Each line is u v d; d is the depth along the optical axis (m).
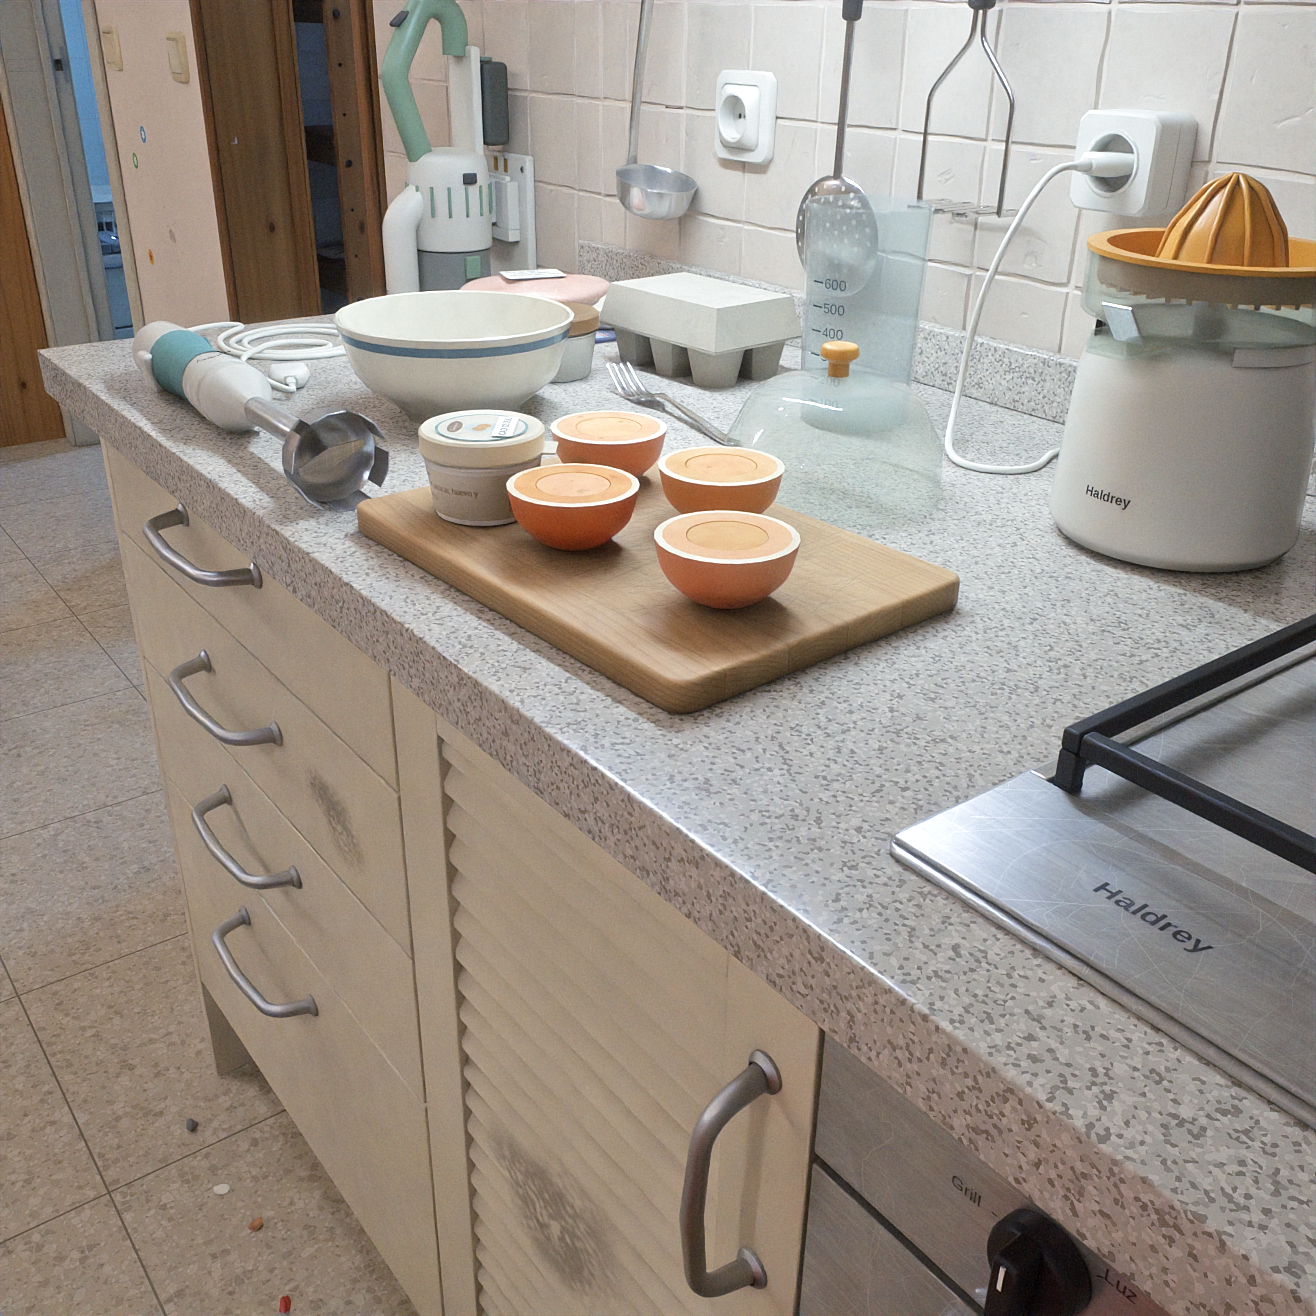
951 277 1.121
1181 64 0.913
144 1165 1.491
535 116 1.556
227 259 2.451
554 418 1.036
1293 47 0.851
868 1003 0.450
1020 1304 0.453
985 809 0.525
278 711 1.035
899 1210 0.532
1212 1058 0.407
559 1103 0.806
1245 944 0.451
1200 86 0.906
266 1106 1.574
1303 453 0.745
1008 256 1.069
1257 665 0.604
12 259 3.687
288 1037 1.279
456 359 0.940
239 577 0.980
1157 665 0.660
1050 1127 0.393
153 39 2.505
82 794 2.183
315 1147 1.306
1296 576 0.768
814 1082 0.562
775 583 0.645
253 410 0.919
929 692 0.629
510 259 1.658
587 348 1.135
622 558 0.728
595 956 0.705
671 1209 0.712
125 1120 1.550
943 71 1.074
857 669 0.650
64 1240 1.399
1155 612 0.718
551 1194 0.833
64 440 3.922
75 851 2.037
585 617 0.657
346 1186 1.247
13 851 2.034
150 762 2.278
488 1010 0.851
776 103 1.234
